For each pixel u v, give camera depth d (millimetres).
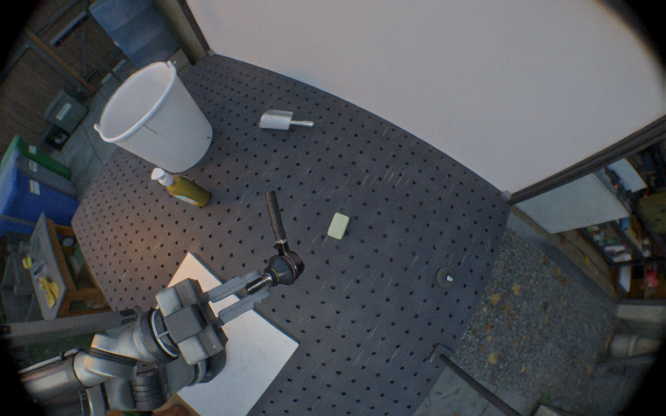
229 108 720
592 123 234
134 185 627
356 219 591
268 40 619
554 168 384
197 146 602
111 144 1677
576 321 1032
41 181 999
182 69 1723
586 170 296
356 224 575
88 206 603
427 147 651
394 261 541
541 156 392
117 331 1080
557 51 200
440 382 1016
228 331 466
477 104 419
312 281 528
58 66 1279
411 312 497
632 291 961
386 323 490
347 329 487
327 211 587
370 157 640
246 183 618
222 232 570
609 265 1092
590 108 219
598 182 687
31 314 655
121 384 186
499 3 208
